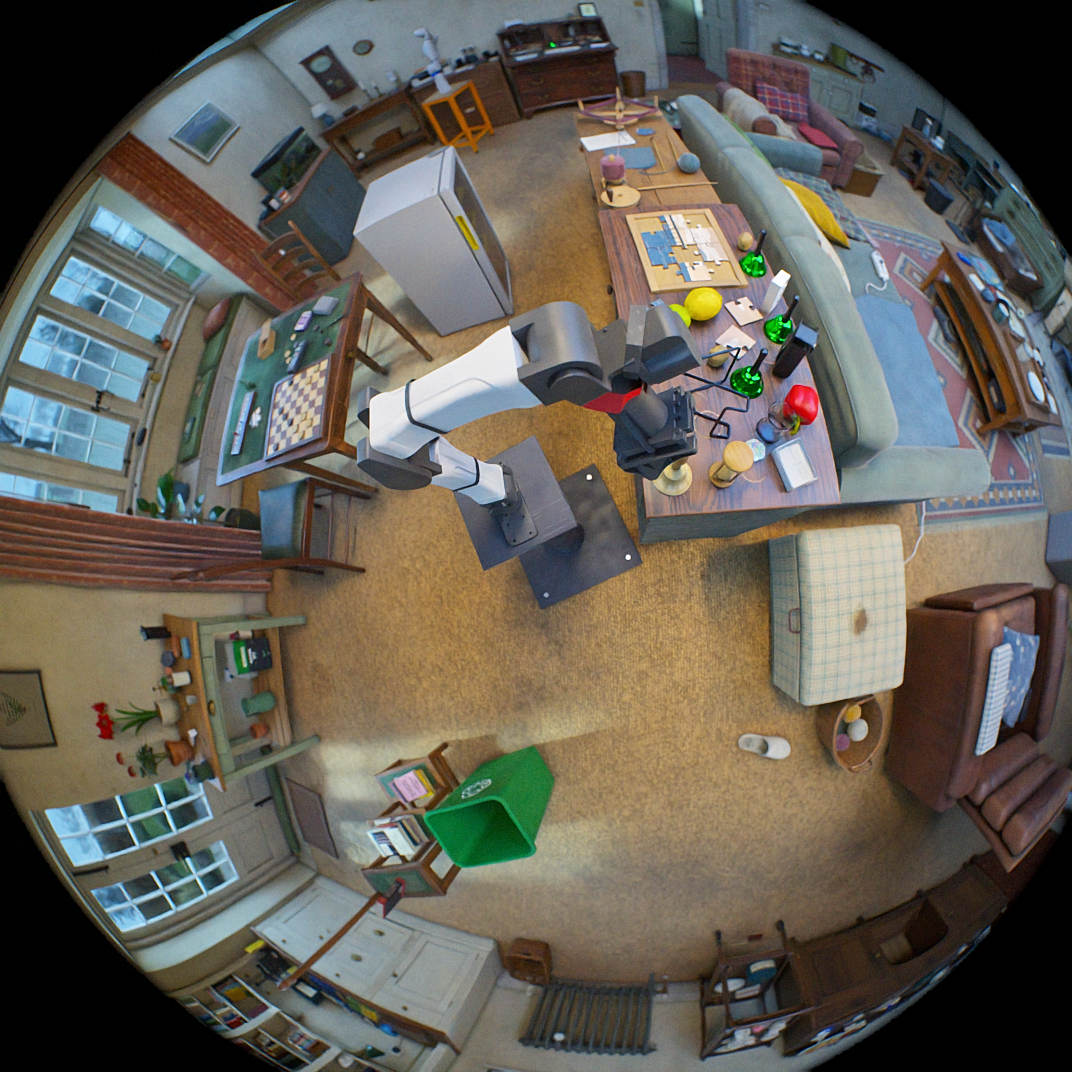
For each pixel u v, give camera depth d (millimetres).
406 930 1420
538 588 1576
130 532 1063
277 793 1841
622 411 349
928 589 1126
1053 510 785
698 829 1287
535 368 265
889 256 1227
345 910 1479
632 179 868
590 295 1673
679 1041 574
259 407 1210
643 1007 941
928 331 1160
